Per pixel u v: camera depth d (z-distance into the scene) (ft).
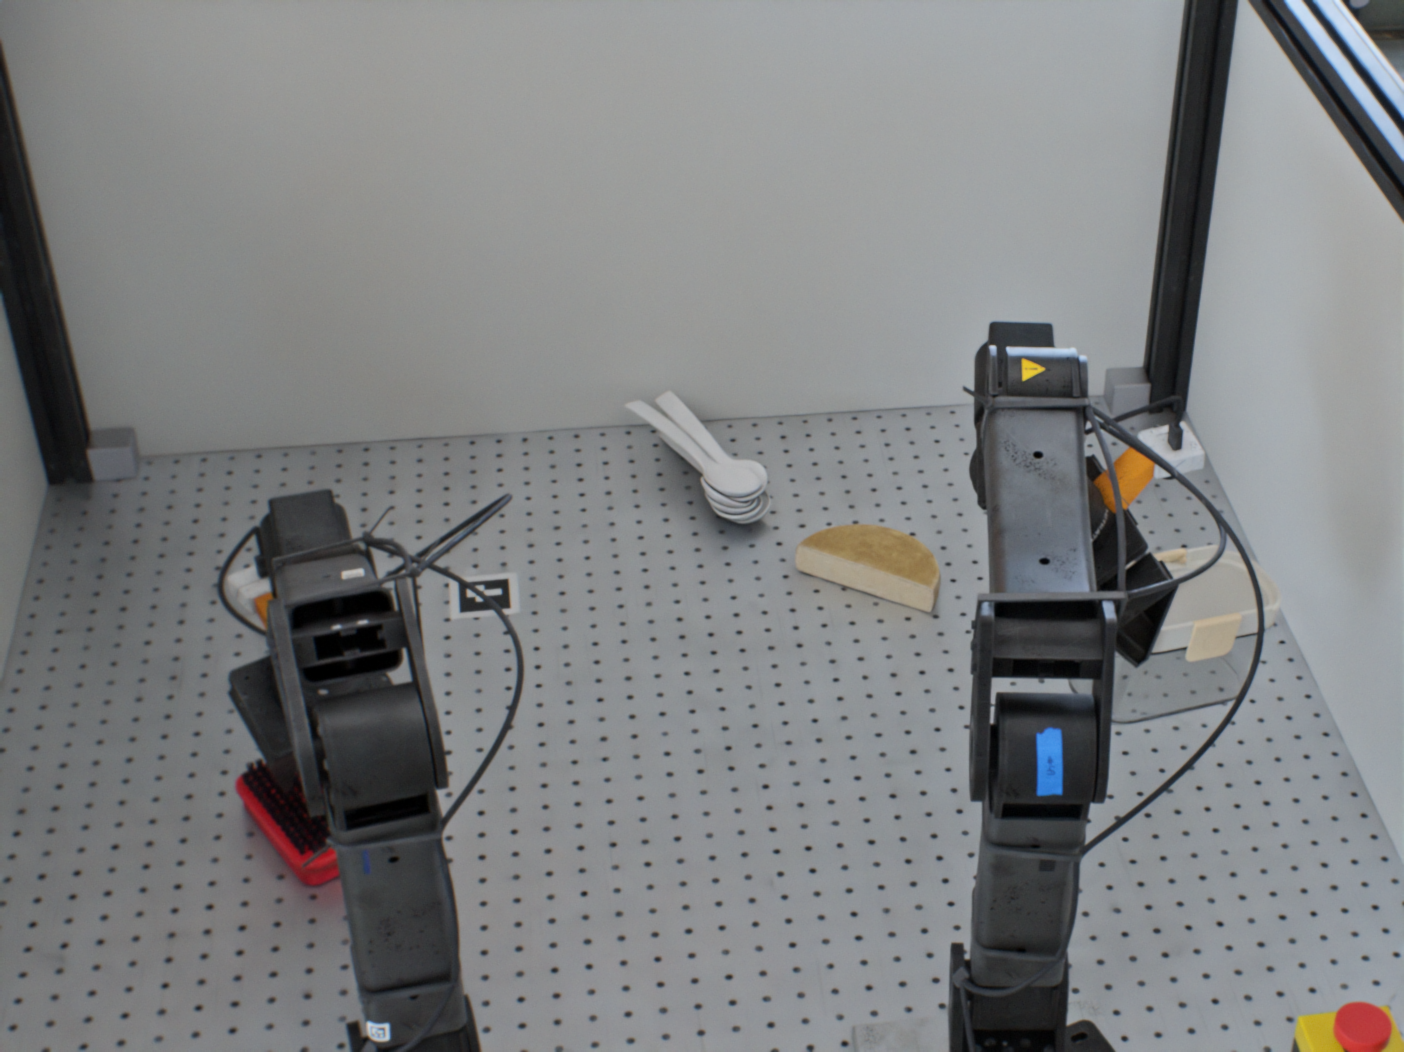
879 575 6.632
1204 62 6.785
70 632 6.363
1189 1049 5.341
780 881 5.718
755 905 5.647
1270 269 6.583
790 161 6.868
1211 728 6.278
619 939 5.548
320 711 4.072
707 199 6.893
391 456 7.135
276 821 5.653
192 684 6.211
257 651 6.337
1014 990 4.695
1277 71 6.387
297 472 7.039
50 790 5.849
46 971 5.357
